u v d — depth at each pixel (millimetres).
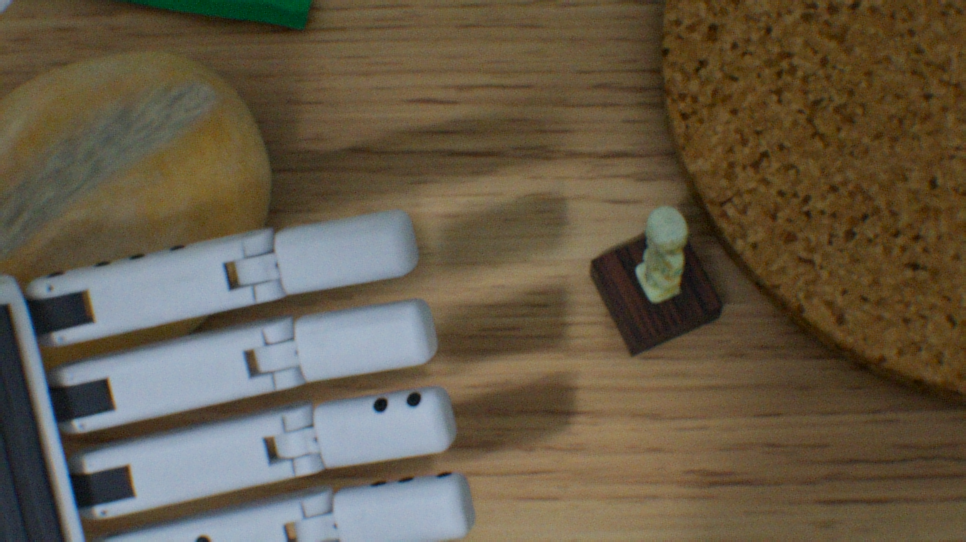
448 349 706
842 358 706
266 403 701
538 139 728
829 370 705
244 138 690
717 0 731
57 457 606
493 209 720
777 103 720
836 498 692
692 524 690
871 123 718
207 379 614
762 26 728
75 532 608
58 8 741
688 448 697
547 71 735
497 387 703
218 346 613
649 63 736
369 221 604
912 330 697
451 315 710
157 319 612
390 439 611
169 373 614
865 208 709
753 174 713
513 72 735
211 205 679
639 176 724
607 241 717
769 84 722
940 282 702
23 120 676
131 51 737
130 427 699
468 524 613
